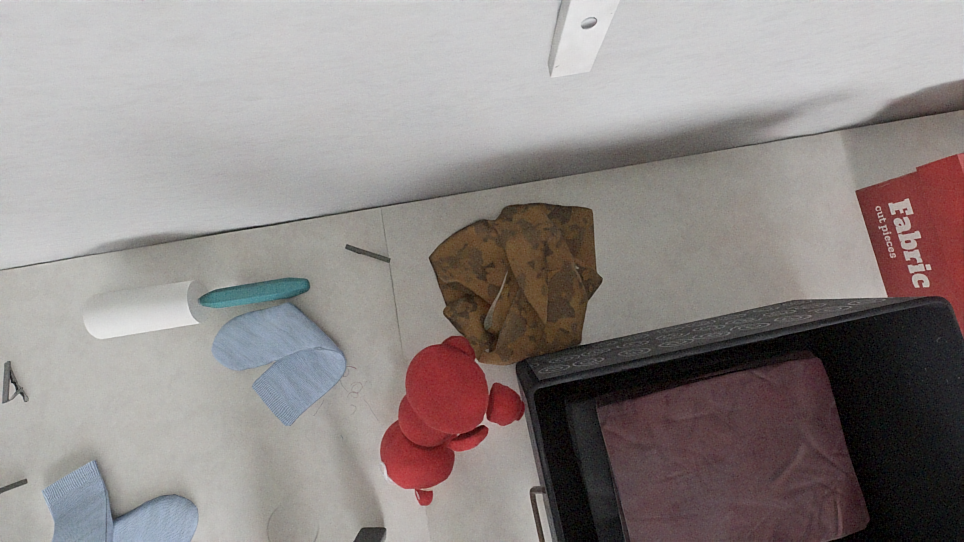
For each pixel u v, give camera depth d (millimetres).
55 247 466
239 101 253
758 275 513
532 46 249
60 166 293
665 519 396
